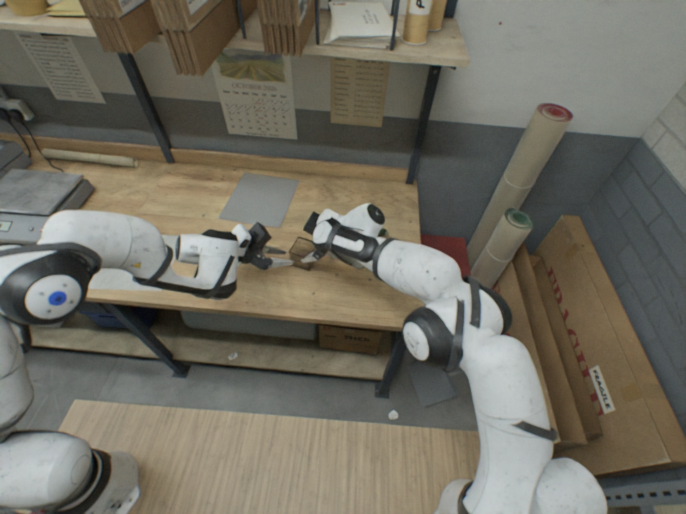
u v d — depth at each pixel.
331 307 1.139
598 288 1.334
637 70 1.144
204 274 0.853
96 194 1.426
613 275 1.399
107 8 0.716
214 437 0.915
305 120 1.391
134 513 0.808
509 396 0.518
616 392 1.180
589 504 0.542
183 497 0.831
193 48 0.689
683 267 1.105
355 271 1.235
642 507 0.757
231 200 1.434
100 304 1.252
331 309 1.134
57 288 0.508
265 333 1.654
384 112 1.336
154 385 1.813
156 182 1.488
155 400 1.766
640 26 1.048
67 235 0.566
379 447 0.917
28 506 0.543
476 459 0.909
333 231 0.840
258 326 1.597
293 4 0.732
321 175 1.567
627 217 1.354
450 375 1.856
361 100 1.303
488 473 0.552
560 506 0.536
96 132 1.524
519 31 1.085
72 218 0.578
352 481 0.866
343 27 0.871
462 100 1.273
